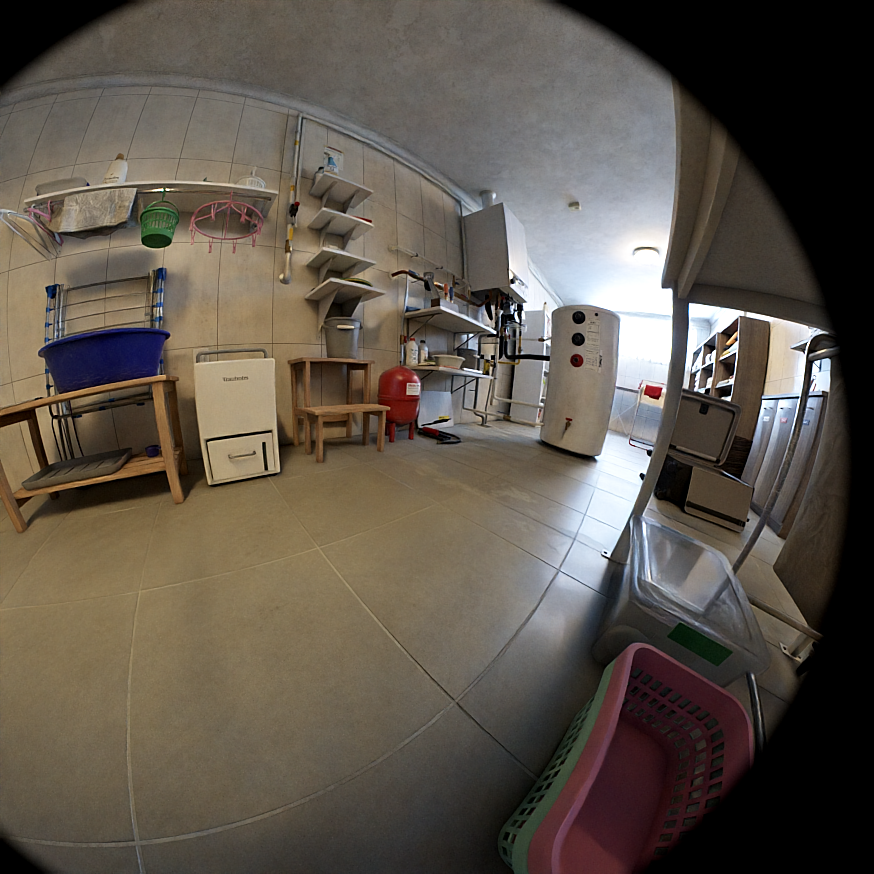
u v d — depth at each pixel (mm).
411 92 449
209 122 463
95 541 491
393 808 104
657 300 1521
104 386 510
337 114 672
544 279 2632
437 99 466
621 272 1505
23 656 136
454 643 326
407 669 292
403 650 327
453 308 1353
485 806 84
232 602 409
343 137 820
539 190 1001
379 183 1092
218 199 685
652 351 2144
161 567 463
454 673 273
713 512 370
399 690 259
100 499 718
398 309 1546
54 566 355
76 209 310
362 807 108
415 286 1549
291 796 118
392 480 989
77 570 374
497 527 648
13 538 374
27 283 403
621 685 93
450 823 76
